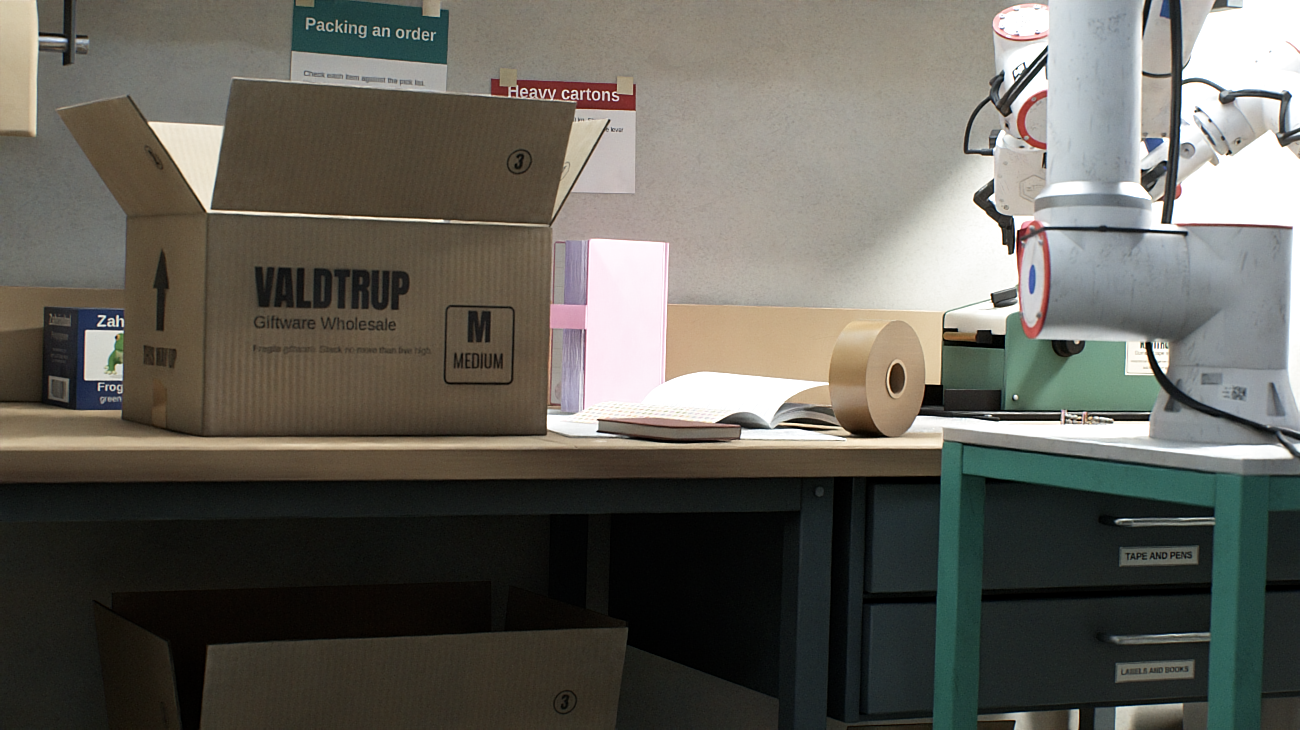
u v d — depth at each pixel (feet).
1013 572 8.671
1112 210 7.518
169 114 9.766
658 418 8.541
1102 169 7.563
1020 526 8.676
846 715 8.448
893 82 11.188
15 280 9.533
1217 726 6.900
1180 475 7.055
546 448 7.774
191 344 7.802
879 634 8.445
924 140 11.271
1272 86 9.518
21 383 9.463
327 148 7.768
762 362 10.846
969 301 11.411
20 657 9.600
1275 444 7.511
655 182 10.695
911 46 11.222
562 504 7.958
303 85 7.631
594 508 8.007
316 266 7.868
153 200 8.067
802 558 8.348
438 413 8.097
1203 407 7.523
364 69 10.098
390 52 10.143
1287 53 9.559
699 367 10.714
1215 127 9.584
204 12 9.810
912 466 8.356
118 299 9.610
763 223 10.931
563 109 8.090
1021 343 10.310
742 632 9.181
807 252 11.033
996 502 8.629
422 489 7.749
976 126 11.389
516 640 8.382
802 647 8.362
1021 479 7.704
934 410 10.258
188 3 9.781
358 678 8.141
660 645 9.854
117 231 9.696
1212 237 7.566
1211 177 11.980
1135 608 8.905
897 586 8.468
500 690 8.402
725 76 10.820
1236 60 12.017
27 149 9.533
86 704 9.719
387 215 7.978
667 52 10.694
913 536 8.488
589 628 8.501
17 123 8.572
